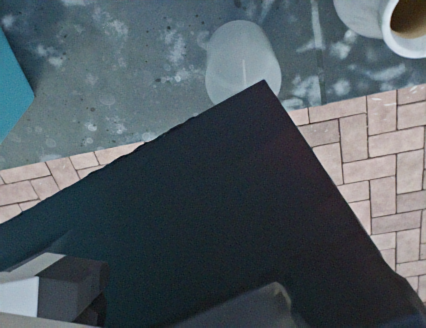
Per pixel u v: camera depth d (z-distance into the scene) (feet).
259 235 0.333
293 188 0.373
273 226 0.333
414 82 1.913
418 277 6.913
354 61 1.863
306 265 0.268
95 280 0.312
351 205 6.099
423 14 1.401
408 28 1.401
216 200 0.442
